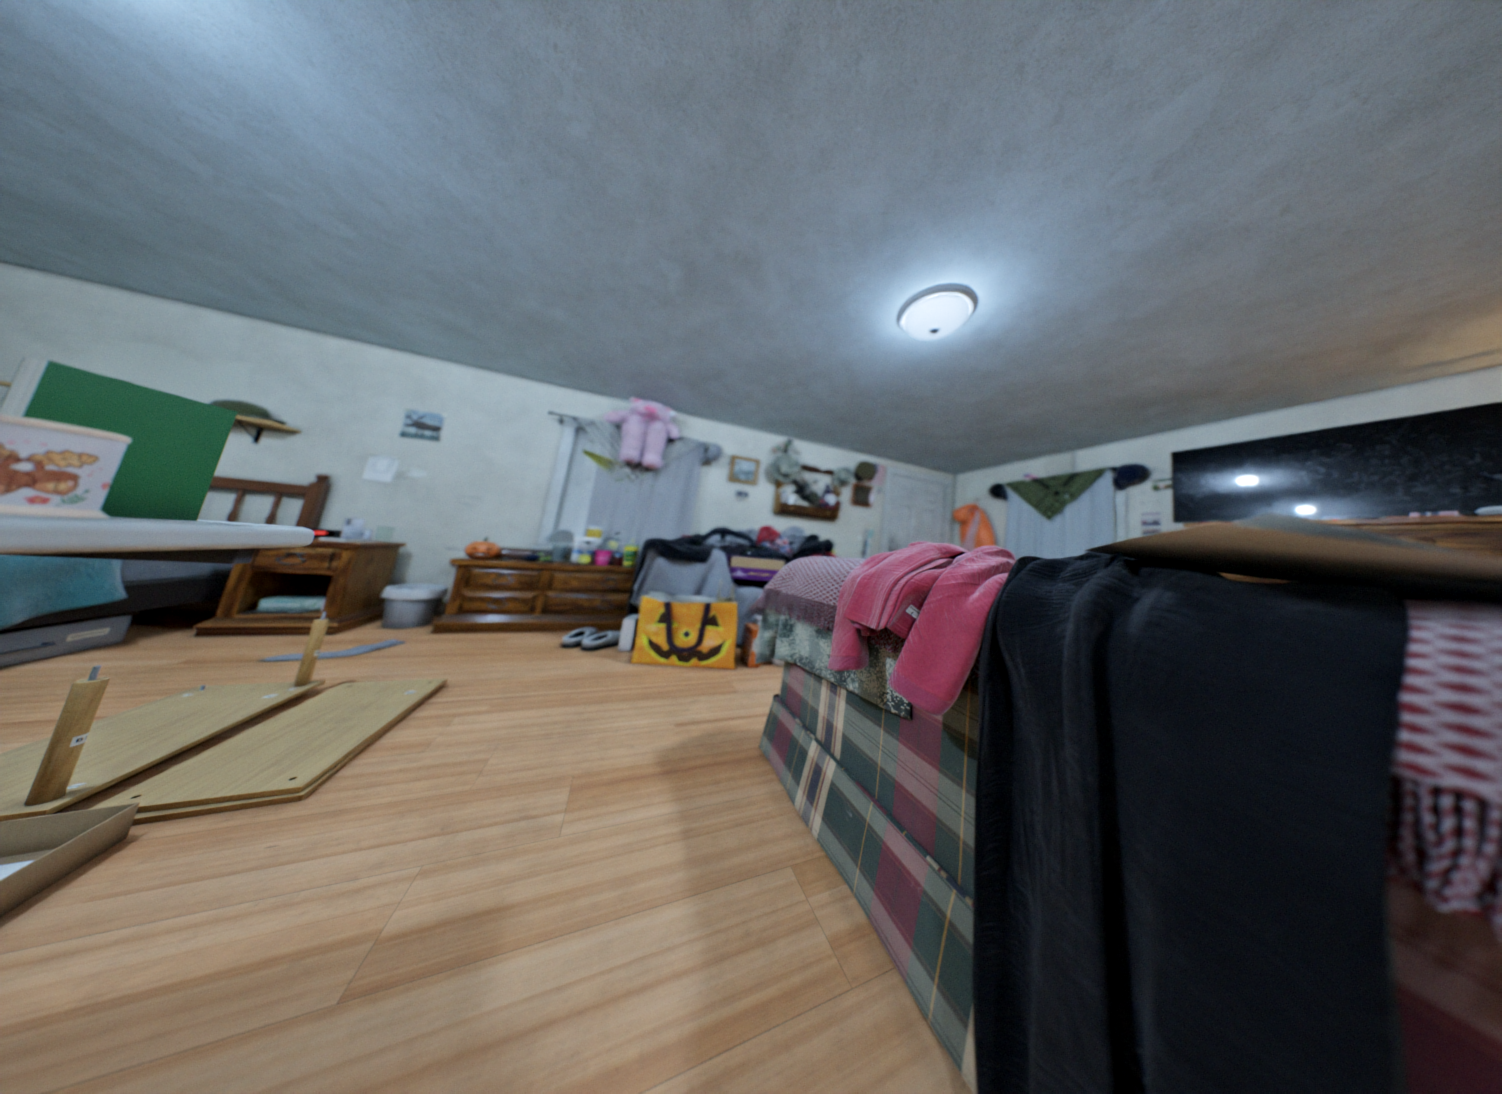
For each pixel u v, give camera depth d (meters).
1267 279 1.245
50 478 0.305
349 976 0.438
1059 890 0.316
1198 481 2.187
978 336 1.677
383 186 1.161
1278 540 0.269
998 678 0.446
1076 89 0.798
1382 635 0.242
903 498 3.860
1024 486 3.330
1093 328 1.561
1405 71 0.732
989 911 0.383
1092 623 0.351
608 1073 0.375
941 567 0.621
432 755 0.869
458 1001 0.423
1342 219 1.028
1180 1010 0.238
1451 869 0.208
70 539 0.303
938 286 1.378
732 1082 0.376
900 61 0.776
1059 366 1.866
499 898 0.544
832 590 0.823
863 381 2.189
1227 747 0.256
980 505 3.834
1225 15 0.678
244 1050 0.371
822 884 0.610
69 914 0.479
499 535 2.398
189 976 0.426
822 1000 0.451
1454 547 1.396
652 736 1.032
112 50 0.866
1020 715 0.411
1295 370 1.730
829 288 1.451
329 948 0.464
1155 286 1.313
